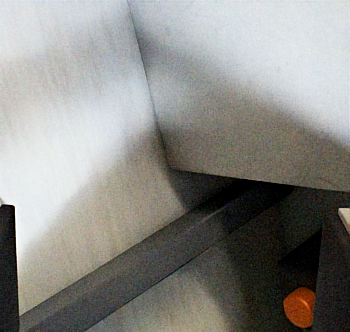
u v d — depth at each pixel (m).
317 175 0.551
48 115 0.586
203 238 0.647
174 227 0.644
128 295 0.601
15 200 0.573
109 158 0.626
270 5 0.522
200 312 0.706
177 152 0.645
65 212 0.603
